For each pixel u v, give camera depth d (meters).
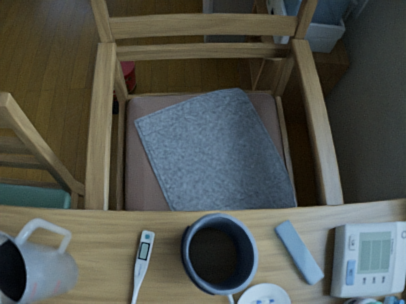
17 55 1.462
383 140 0.776
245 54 0.789
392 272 0.410
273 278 0.483
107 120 0.639
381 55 0.759
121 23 0.674
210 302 0.468
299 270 0.487
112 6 1.576
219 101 0.886
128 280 0.478
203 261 0.492
